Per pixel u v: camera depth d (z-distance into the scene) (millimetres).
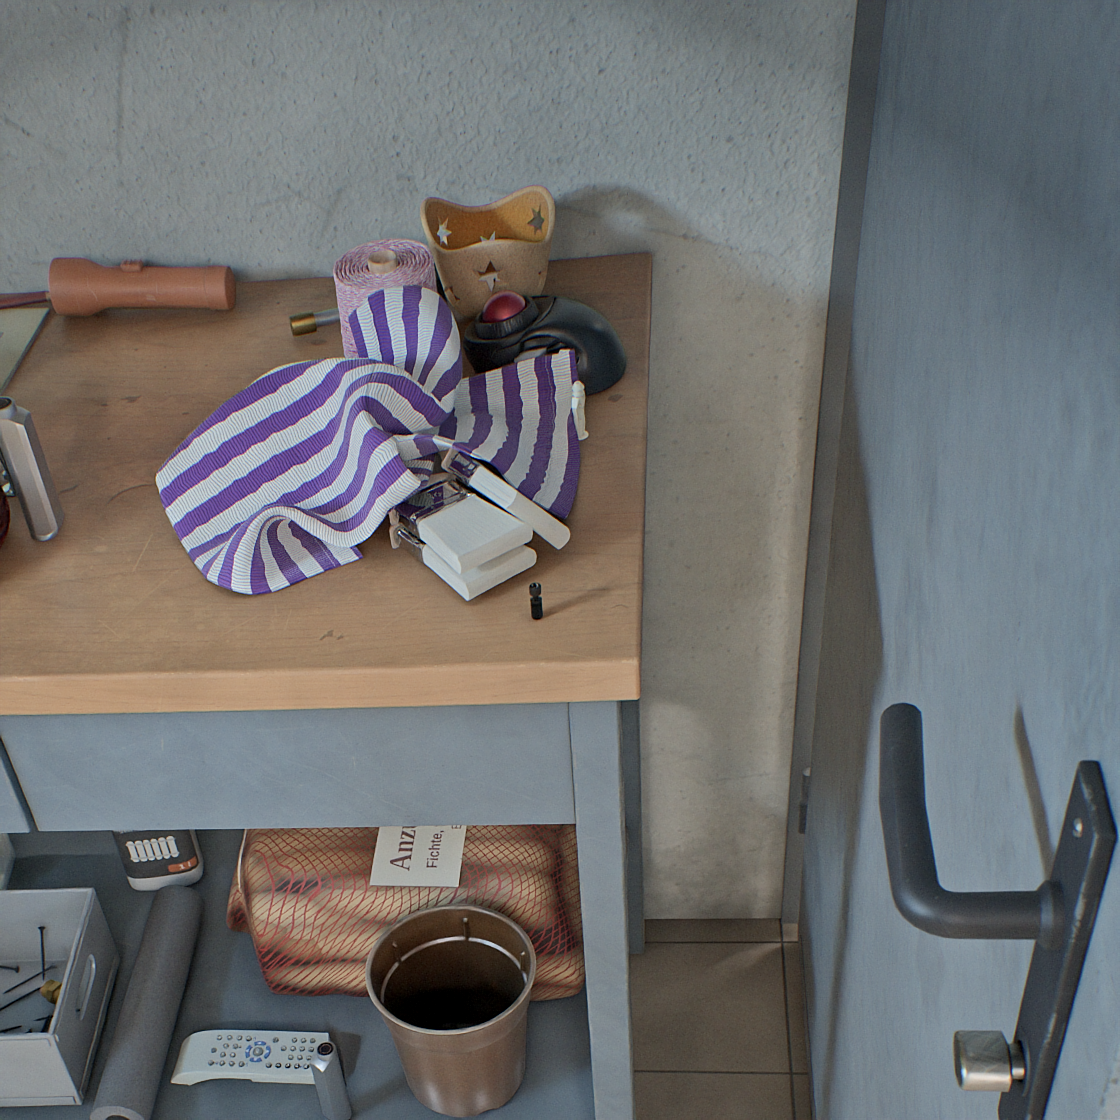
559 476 1220
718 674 1780
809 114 1370
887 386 1199
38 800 1264
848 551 1441
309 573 1183
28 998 1784
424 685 1110
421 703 1122
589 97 1374
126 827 1276
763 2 1317
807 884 1859
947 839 916
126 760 1224
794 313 1486
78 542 1248
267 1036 1691
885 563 1190
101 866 1931
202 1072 1671
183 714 1185
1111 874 581
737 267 1461
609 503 1201
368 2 1342
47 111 1428
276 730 1187
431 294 1264
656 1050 1929
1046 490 687
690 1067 1907
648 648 1763
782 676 1774
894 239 1184
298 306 1456
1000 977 773
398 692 1117
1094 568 608
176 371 1404
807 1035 1876
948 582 920
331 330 1421
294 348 1408
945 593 929
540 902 1634
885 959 1182
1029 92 750
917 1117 1038
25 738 1218
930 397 998
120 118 1425
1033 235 728
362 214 1459
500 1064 1571
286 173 1441
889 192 1220
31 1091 1669
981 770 818
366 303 1269
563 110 1383
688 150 1396
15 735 1217
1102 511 599
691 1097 1878
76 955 1675
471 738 1173
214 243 1492
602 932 1302
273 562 1189
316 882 1663
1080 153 652
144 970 1734
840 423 1546
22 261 1525
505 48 1355
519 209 1394
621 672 1086
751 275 1465
